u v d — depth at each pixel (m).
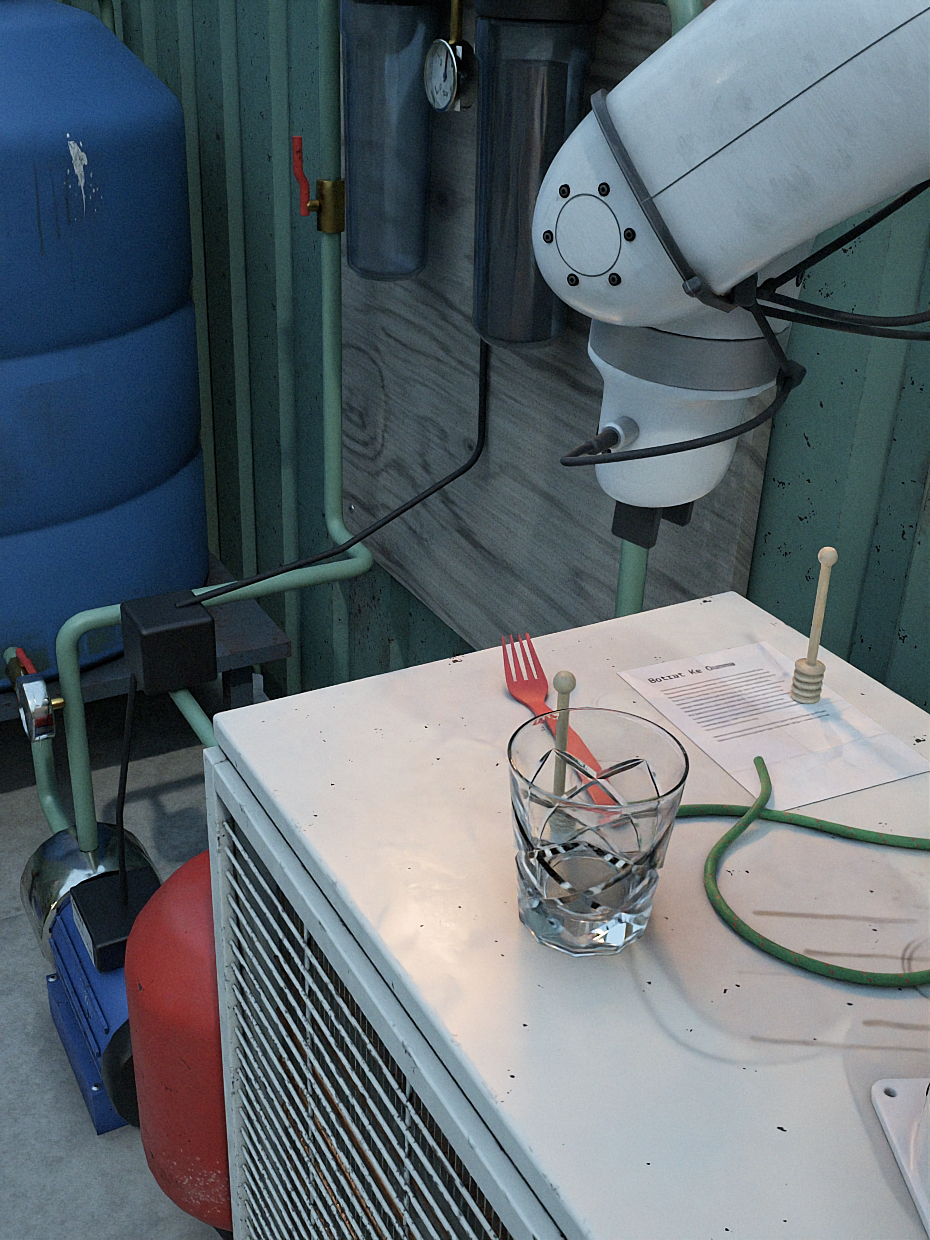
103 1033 1.486
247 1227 1.058
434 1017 0.634
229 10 2.021
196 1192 1.319
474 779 0.810
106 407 1.909
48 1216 1.465
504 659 0.905
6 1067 1.651
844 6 0.371
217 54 2.067
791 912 0.709
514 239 1.234
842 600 1.105
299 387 2.038
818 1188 0.554
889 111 0.378
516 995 0.648
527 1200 0.570
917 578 1.015
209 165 2.194
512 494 1.487
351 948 0.705
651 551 1.275
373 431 1.779
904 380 1.015
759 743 0.855
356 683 0.907
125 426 1.950
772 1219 0.540
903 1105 0.587
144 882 1.601
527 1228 0.559
